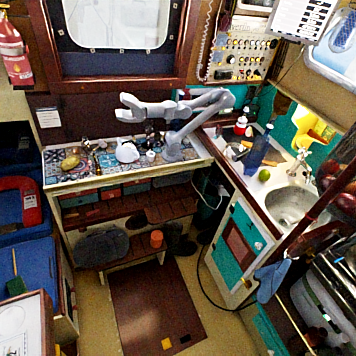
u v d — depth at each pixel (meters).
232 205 1.302
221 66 1.334
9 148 1.683
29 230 1.283
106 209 1.381
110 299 1.552
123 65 1.170
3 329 0.726
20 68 0.907
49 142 1.243
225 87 1.460
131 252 1.515
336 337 1.094
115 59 1.136
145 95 1.273
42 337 0.709
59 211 1.272
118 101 1.236
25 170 1.606
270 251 1.113
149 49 1.166
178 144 1.233
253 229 1.169
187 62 1.234
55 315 1.091
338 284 0.959
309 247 1.101
